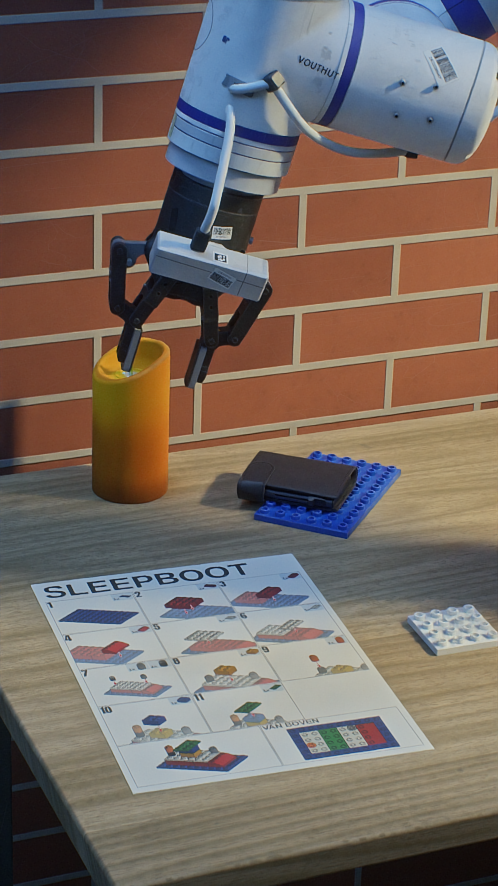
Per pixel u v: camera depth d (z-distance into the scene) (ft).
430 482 7.427
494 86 5.737
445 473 7.495
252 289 5.717
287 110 5.651
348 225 7.630
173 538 6.995
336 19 5.664
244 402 7.752
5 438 7.459
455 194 7.741
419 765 5.849
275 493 7.159
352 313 7.774
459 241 7.822
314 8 5.611
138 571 6.787
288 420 7.849
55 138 7.105
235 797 5.685
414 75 5.688
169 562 6.847
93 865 5.463
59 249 7.262
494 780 5.795
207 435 7.749
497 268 7.926
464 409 8.113
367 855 5.564
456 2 6.066
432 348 7.956
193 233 5.813
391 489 7.368
